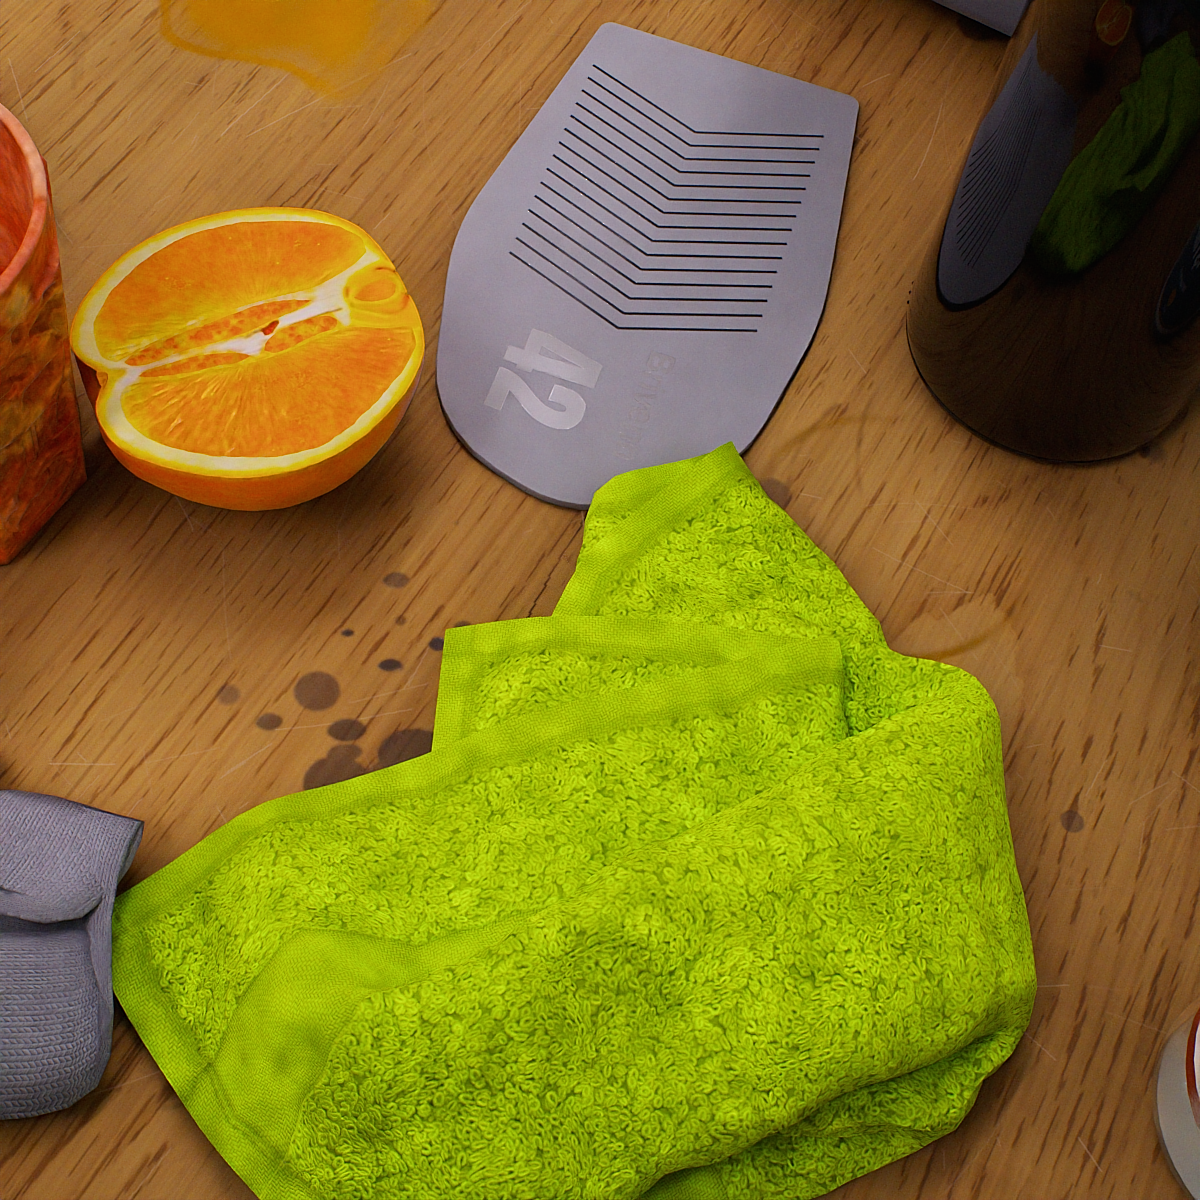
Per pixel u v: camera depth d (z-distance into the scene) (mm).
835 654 424
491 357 491
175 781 425
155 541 456
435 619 453
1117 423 476
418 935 386
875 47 568
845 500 483
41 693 432
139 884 407
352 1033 354
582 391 488
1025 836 441
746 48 562
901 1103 385
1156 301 432
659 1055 365
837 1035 367
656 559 450
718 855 375
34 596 445
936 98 560
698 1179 381
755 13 570
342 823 406
